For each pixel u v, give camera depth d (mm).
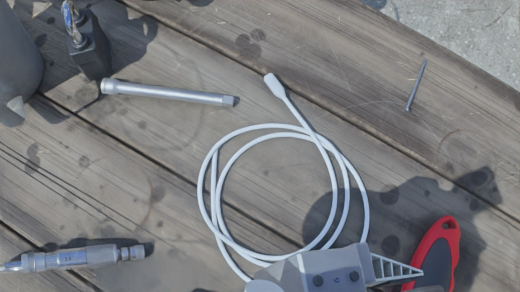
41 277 512
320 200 527
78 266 477
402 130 541
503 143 538
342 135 540
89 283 510
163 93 535
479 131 541
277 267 276
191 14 570
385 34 564
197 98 535
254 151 537
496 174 531
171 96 536
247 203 526
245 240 518
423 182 530
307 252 261
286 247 517
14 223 523
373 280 287
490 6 1523
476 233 519
